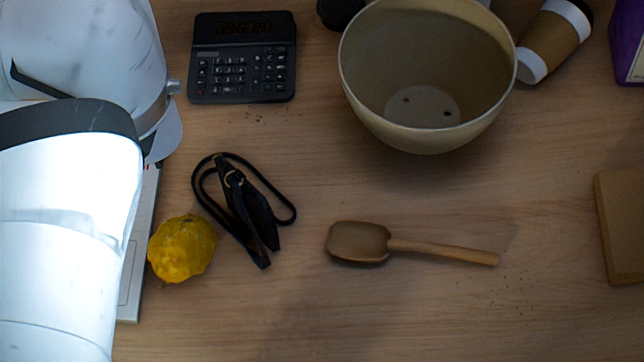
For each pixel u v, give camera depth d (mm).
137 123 521
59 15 463
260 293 829
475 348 769
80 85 480
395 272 830
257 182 913
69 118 422
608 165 883
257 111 974
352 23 895
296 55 1022
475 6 899
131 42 475
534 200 866
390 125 810
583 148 900
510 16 1031
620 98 937
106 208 406
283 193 902
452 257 821
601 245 823
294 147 938
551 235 838
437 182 893
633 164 880
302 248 857
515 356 759
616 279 786
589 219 844
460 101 945
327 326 800
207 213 894
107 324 382
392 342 782
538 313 785
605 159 888
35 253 374
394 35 949
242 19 1035
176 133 572
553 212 854
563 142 908
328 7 1037
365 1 1068
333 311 809
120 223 413
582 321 773
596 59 976
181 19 1075
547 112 935
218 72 999
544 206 860
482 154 909
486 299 801
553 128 921
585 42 994
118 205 414
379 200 886
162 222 824
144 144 535
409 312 801
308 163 923
